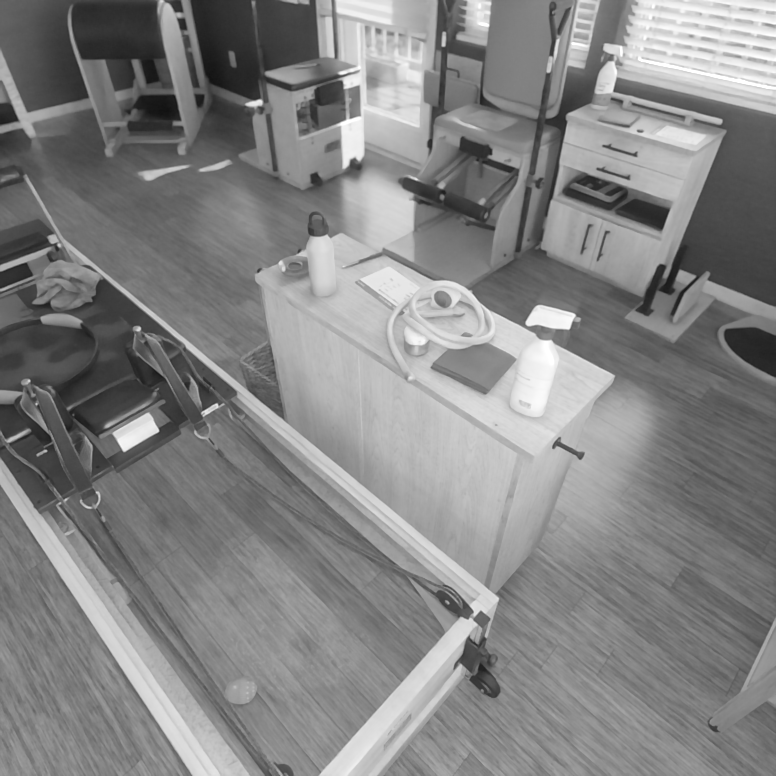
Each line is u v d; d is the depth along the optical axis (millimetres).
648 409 2356
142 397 1546
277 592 1777
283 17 4099
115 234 3360
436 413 1326
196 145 4331
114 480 2081
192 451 2181
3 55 4316
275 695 1564
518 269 3114
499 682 1591
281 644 1662
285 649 1652
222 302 2878
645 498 2038
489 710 1540
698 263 2907
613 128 2520
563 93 2953
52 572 1820
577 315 2817
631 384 2463
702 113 2558
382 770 1306
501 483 1284
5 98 4423
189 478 2089
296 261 1646
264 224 3457
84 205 3620
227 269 3097
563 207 2908
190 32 4612
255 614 1726
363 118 4258
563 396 1276
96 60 4073
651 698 1564
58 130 4533
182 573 1820
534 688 1581
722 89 2502
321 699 1557
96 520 1959
